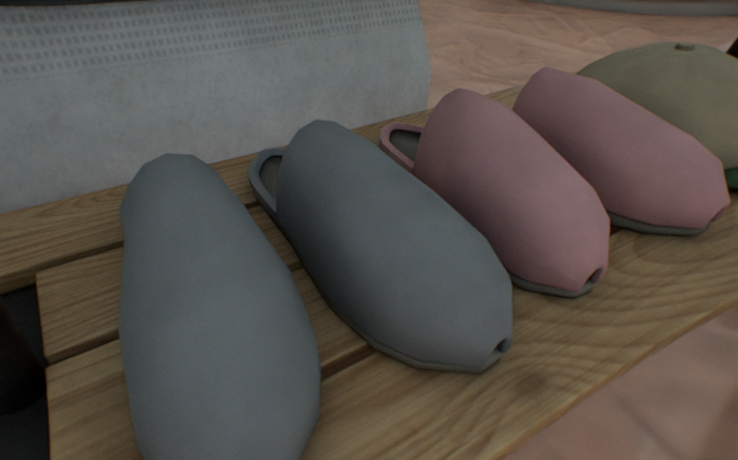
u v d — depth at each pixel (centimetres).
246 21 50.4
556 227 29.8
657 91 44.0
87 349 28.7
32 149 42.5
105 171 46.6
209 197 25.5
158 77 46.7
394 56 59.5
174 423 18.9
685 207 35.8
